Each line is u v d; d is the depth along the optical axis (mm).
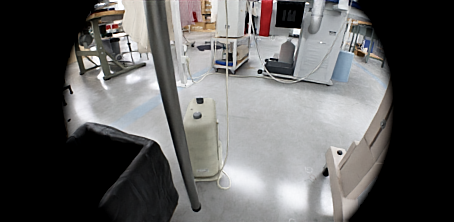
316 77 1586
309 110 1124
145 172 313
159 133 870
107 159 443
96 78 1709
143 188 308
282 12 1312
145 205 318
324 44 1387
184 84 1504
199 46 3597
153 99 1235
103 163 452
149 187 328
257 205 530
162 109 1101
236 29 1593
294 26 1333
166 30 211
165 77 239
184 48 1376
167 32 214
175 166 675
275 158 727
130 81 1595
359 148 381
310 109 1137
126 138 358
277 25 1387
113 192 234
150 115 1030
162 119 992
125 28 1273
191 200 459
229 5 1492
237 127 933
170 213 439
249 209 517
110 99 1226
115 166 456
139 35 1212
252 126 945
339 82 1698
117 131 371
